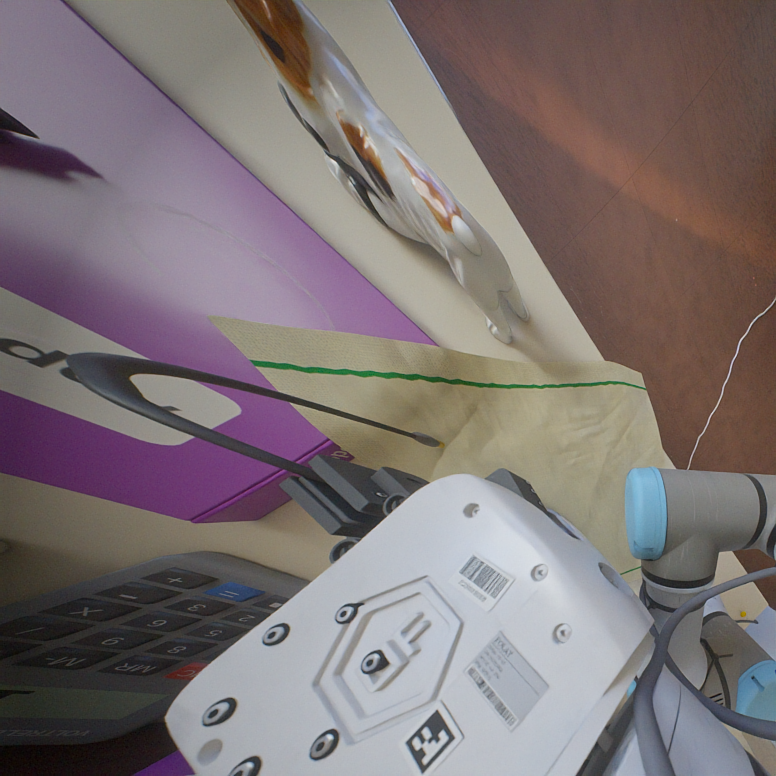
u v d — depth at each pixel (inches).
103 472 6.69
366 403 7.25
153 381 6.48
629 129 28.56
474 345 8.23
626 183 29.33
